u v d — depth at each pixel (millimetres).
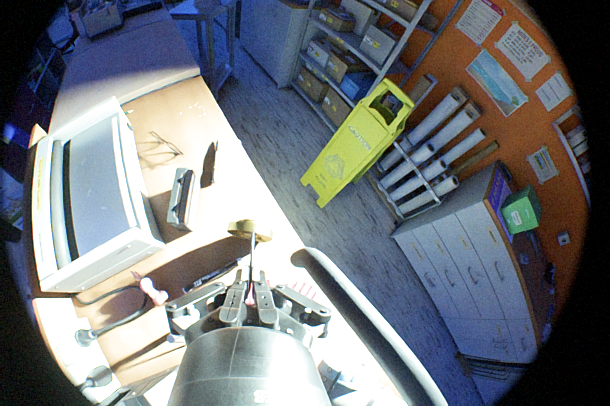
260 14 1519
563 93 398
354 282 1300
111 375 175
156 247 320
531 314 506
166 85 538
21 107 588
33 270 162
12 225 611
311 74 1673
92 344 197
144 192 370
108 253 221
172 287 328
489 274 770
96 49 530
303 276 398
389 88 786
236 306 120
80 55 498
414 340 1163
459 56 887
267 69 1912
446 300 1125
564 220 562
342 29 1213
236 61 2057
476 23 667
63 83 419
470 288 911
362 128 958
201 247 377
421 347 1141
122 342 243
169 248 359
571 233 511
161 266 339
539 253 700
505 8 460
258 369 55
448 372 1040
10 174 488
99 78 464
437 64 1049
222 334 72
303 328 112
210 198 425
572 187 486
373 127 909
